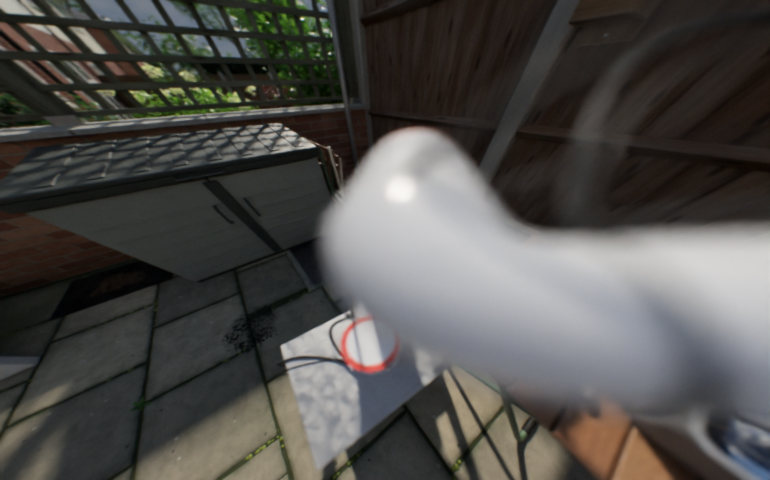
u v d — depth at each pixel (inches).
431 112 49.19
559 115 31.76
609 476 10.76
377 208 3.23
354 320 16.65
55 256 49.34
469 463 26.15
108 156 33.21
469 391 32.20
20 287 49.92
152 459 27.13
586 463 10.96
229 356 37.30
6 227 41.56
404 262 2.54
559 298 2.00
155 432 29.27
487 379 2.27
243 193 40.34
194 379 34.51
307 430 15.73
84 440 28.78
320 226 60.22
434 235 2.64
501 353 2.02
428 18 38.16
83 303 47.19
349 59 54.88
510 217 49.26
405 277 2.47
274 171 40.53
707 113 22.45
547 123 33.64
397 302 2.48
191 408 31.37
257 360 36.79
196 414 30.78
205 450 27.69
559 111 31.47
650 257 2.25
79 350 38.85
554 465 25.84
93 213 30.17
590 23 22.45
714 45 20.09
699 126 23.14
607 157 3.47
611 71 25.73
